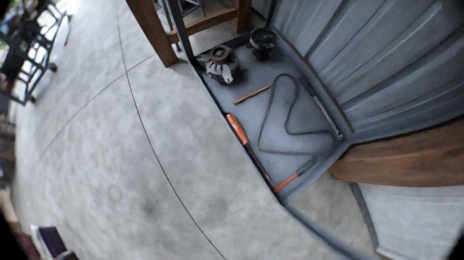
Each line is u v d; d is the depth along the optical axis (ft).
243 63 2.198
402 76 0.927
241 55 2.238
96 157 1.989
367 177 1.344
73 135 2.028
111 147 2.078
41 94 2.160
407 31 0.623
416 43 0.585
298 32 2.001
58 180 1.655
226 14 2.214
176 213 1.896
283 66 2.232
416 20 0.467
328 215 1.977
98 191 1.813
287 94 2.101
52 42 2.099
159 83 2.455
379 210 1.618
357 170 1.495
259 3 2.300
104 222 1.643
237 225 1.908
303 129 1.973
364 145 1.559
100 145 2.060
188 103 2.385
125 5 3.162
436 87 0.522
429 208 0.533
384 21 0.800
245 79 2.124
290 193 1.667
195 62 2.055
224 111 1.976
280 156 1.857
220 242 1.805
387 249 1.317
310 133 1.963
